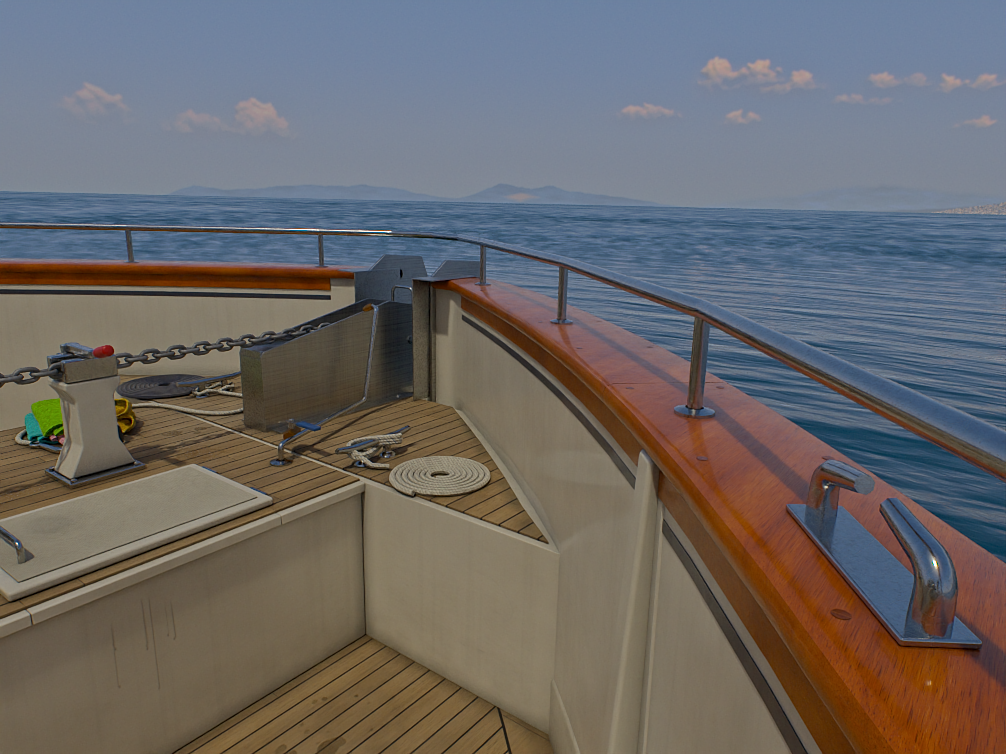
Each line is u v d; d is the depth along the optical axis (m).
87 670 1.294
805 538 0.568
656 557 0.854
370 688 1.680
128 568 1.333
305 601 1.693
